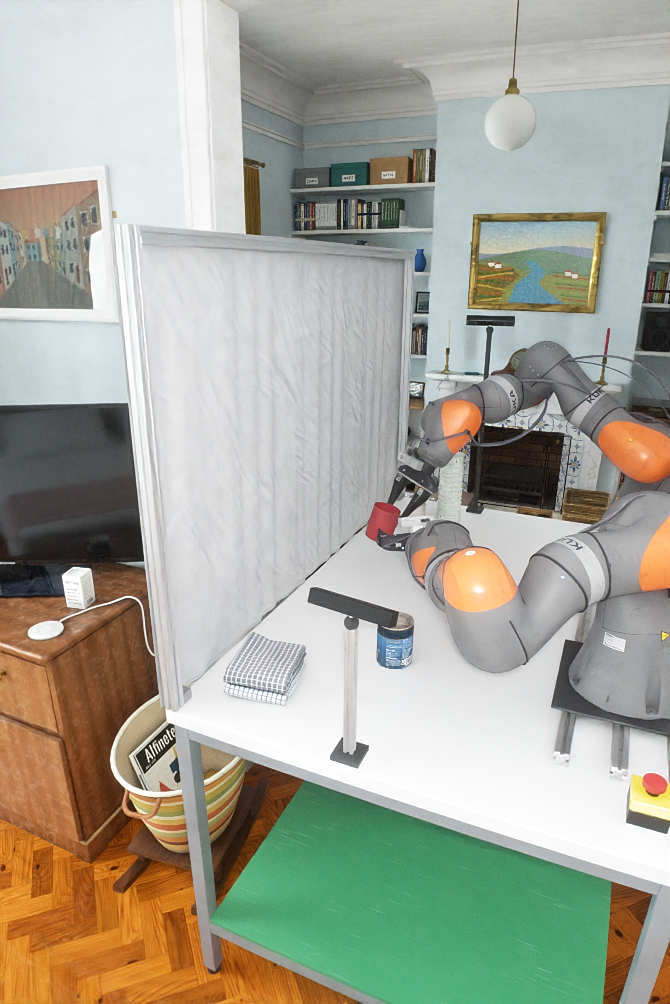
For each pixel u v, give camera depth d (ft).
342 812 6.304
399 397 8.263
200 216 5.623
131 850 6.288
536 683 4.777
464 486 17.017
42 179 6.170
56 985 5.351
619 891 6.247
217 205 5.623
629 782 3.821
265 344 5.039
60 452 6.358
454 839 5.990
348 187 16.178
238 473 4.951
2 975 5.411
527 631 3.590
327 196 17.309
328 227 16.872
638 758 4.014
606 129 13.167
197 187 5.544
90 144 5.890
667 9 10.519
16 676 5.965
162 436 4.045
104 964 5.545
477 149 14.295
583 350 14.788
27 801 6.540
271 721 4.369
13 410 6.175
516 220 14.417
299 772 4.167
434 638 5.373
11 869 6.450
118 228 3.365
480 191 14.563
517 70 13.289
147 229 3.475
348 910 5.297
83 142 5.913
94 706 6.296
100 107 5.724
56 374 6.987
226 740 4.314
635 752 4.066
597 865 3.439
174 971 5.504
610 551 3.758
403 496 8.670
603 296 14.248
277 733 4.254
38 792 6.384
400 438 8.390
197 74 5.211
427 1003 4.574
